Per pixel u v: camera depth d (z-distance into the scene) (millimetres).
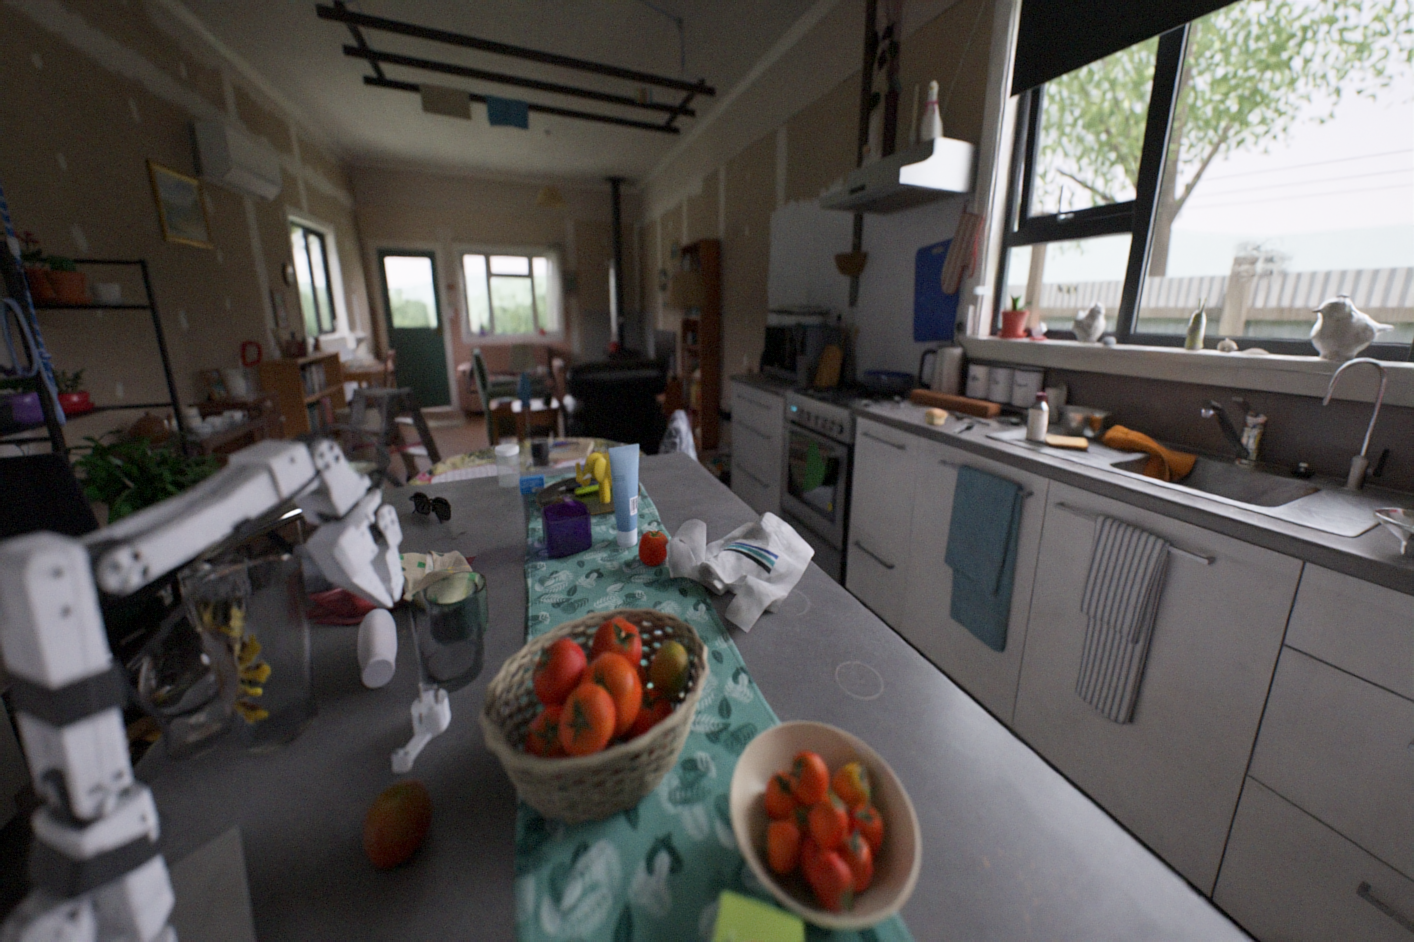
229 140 3244
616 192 7315
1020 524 1486
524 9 3148
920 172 2010
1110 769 1296
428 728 519
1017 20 1956
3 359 1923
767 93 3813
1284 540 948
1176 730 1153
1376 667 869
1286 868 995
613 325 7889
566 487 1206
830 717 552
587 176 7171
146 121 2792
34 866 297
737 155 4387
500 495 1197
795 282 3630
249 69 3912
